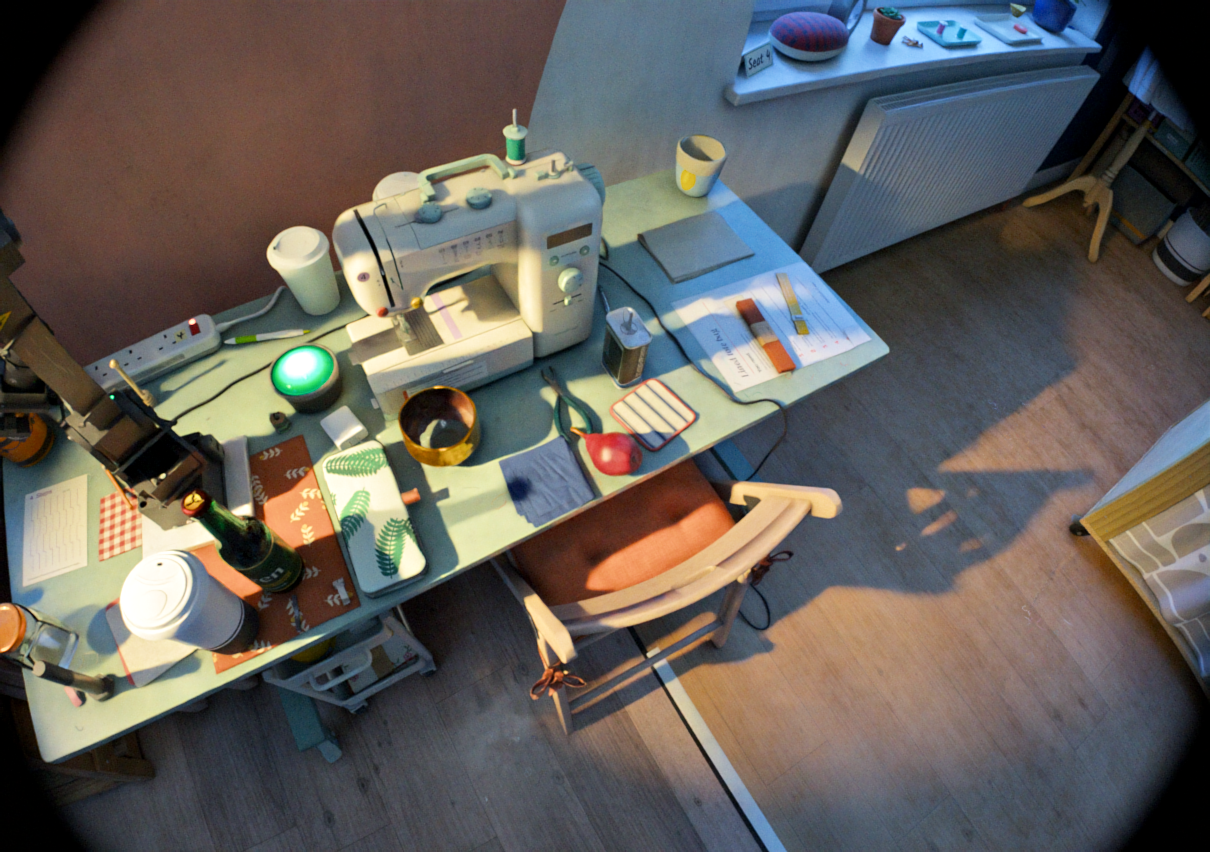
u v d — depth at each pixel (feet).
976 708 4.586
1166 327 7.417
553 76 3.316
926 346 6.672
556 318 2.788
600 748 4.263
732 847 3.968
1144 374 6.848
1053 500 5.718
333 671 4.083
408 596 2.397
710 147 3.773
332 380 2.674
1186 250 7.586
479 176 2.356
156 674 2.091
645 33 3.376
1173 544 4.529
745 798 4.140
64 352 1.460
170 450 2.296
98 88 2.110
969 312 7.056
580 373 3.033
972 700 4.620
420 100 3.023
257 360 2.910
